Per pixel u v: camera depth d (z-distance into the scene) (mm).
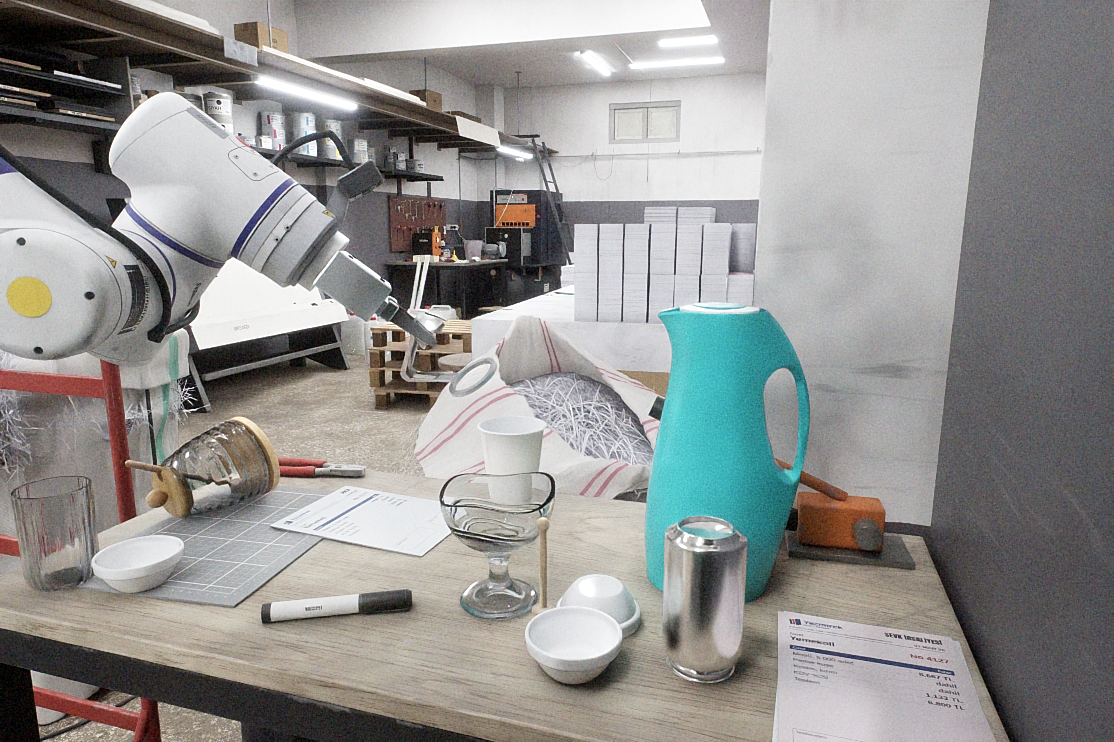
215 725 1821
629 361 2254
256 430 922
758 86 9557
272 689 599
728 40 1481
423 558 793
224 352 6060
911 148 797
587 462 1400
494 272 9368
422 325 784
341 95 5862
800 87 819
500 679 581
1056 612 471
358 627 656
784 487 696
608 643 602
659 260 2210
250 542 826
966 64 767
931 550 849
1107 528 407
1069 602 452
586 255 2259
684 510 688
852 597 713
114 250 579
